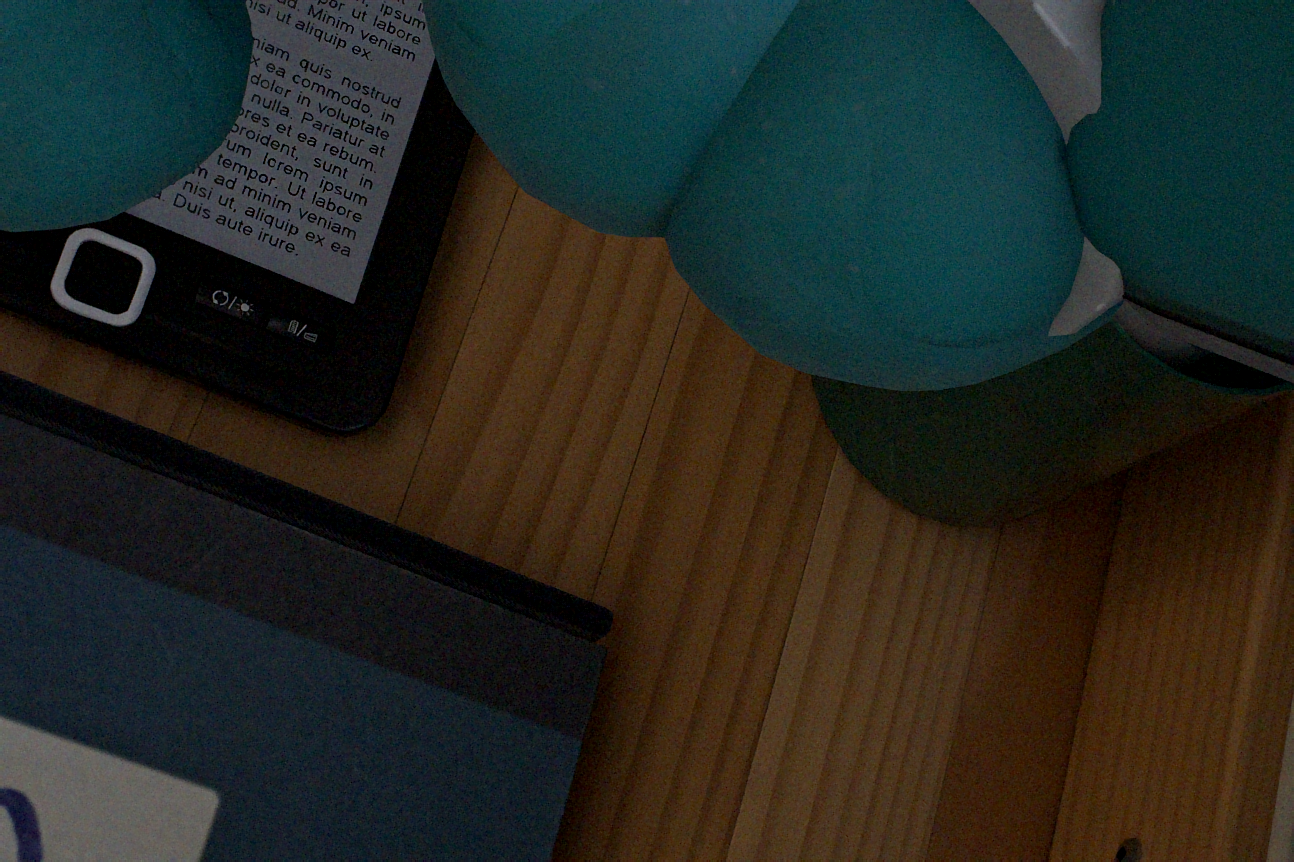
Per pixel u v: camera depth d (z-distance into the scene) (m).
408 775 0.376
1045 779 0.455
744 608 0.438
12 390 0.369
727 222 0.076
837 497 0.455
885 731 0.443
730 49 0.074
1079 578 0.474
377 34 0.437
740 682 0.433
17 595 0.358
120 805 0.354
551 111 0.076
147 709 0.361
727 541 0.441
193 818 0.359
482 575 0.393
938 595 0.458
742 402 0.453
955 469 0.436
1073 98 0.071
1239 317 0.070
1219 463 0.451
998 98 0.072
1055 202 0.073
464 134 0.435
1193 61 0.068
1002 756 0.452
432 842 0.374
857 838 0.433
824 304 0.076
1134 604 0.458
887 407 0.437
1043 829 0.451
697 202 0.077
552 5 0.074
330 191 0.422
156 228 0.402
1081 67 0.070
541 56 0.075
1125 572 0.467
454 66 0.080
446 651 0.385
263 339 0.404
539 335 0.438
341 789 0.370
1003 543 0.469
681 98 0.075
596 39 0.074
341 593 0.381
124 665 0.362
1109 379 0.387
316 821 0.367
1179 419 0.395
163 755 0.360
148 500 0.372
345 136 0.427
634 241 0.454
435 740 0.380
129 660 0.362
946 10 0.072
